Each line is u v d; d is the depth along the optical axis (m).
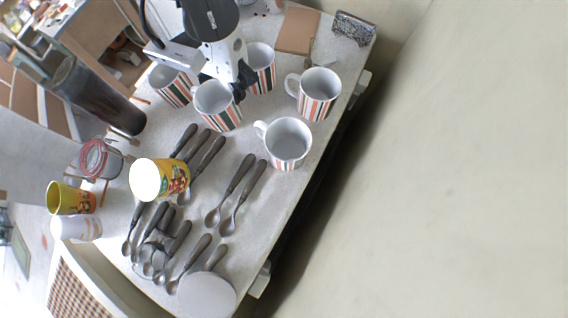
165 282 0.365
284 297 0.457
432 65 0.273
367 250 0.222
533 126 0.065
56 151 0.978
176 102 0.443
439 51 0.258
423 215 0.155
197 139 0.428
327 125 0.457
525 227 0.053
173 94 0.412
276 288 0.629
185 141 0.432
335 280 0.255
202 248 0.370
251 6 0.570
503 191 0.079
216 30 0.191
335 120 0.462
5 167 0.549
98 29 0.842
